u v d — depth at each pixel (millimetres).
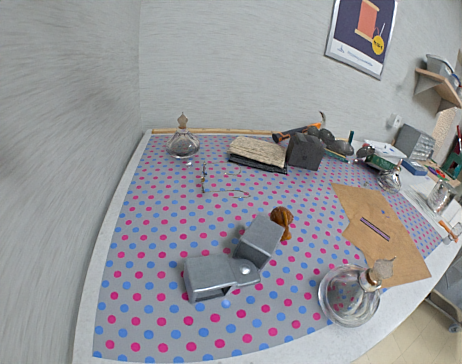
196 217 342
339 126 877
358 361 593
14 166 105
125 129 486
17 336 51
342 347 159
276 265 275
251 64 622
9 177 98
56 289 145
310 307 215
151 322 176
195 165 491
